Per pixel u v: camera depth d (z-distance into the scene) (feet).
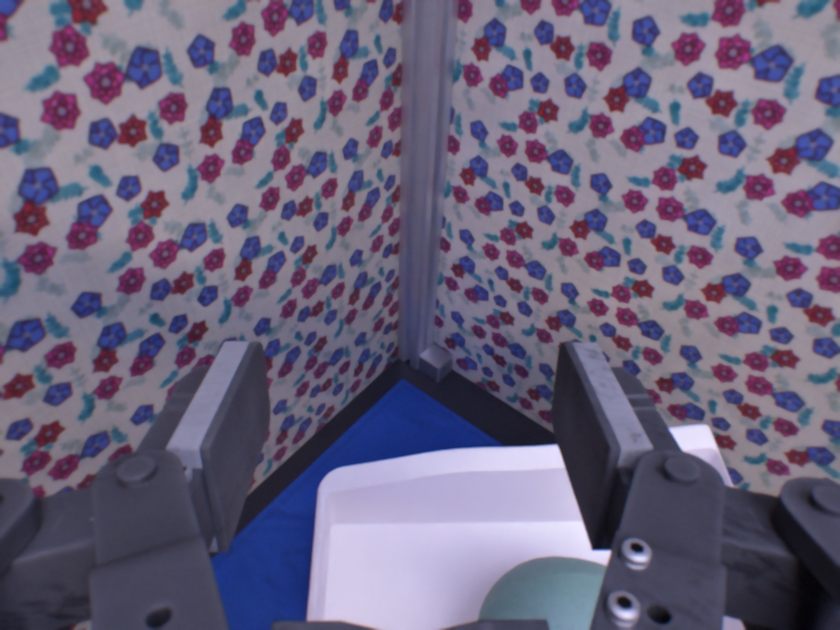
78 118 1.006
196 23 1.088
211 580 0.221
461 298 2.124
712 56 1.211
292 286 1.671
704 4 1.170
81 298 1.172
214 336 1.520
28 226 1.026
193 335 1.460
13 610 0.279
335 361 2.053
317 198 1.577
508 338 2.087
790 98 1.169
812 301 1.362
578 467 0.383
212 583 0.220
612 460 0.325
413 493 1.041
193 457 0.320
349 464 2.106
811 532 0.267
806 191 1.243
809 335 1.411
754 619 0.298
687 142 1.336
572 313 1.836
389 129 1.676
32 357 1.150
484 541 1.104
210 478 0.326
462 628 0.232
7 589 0.274
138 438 1.481
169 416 0.362
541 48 1.425
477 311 2.110
